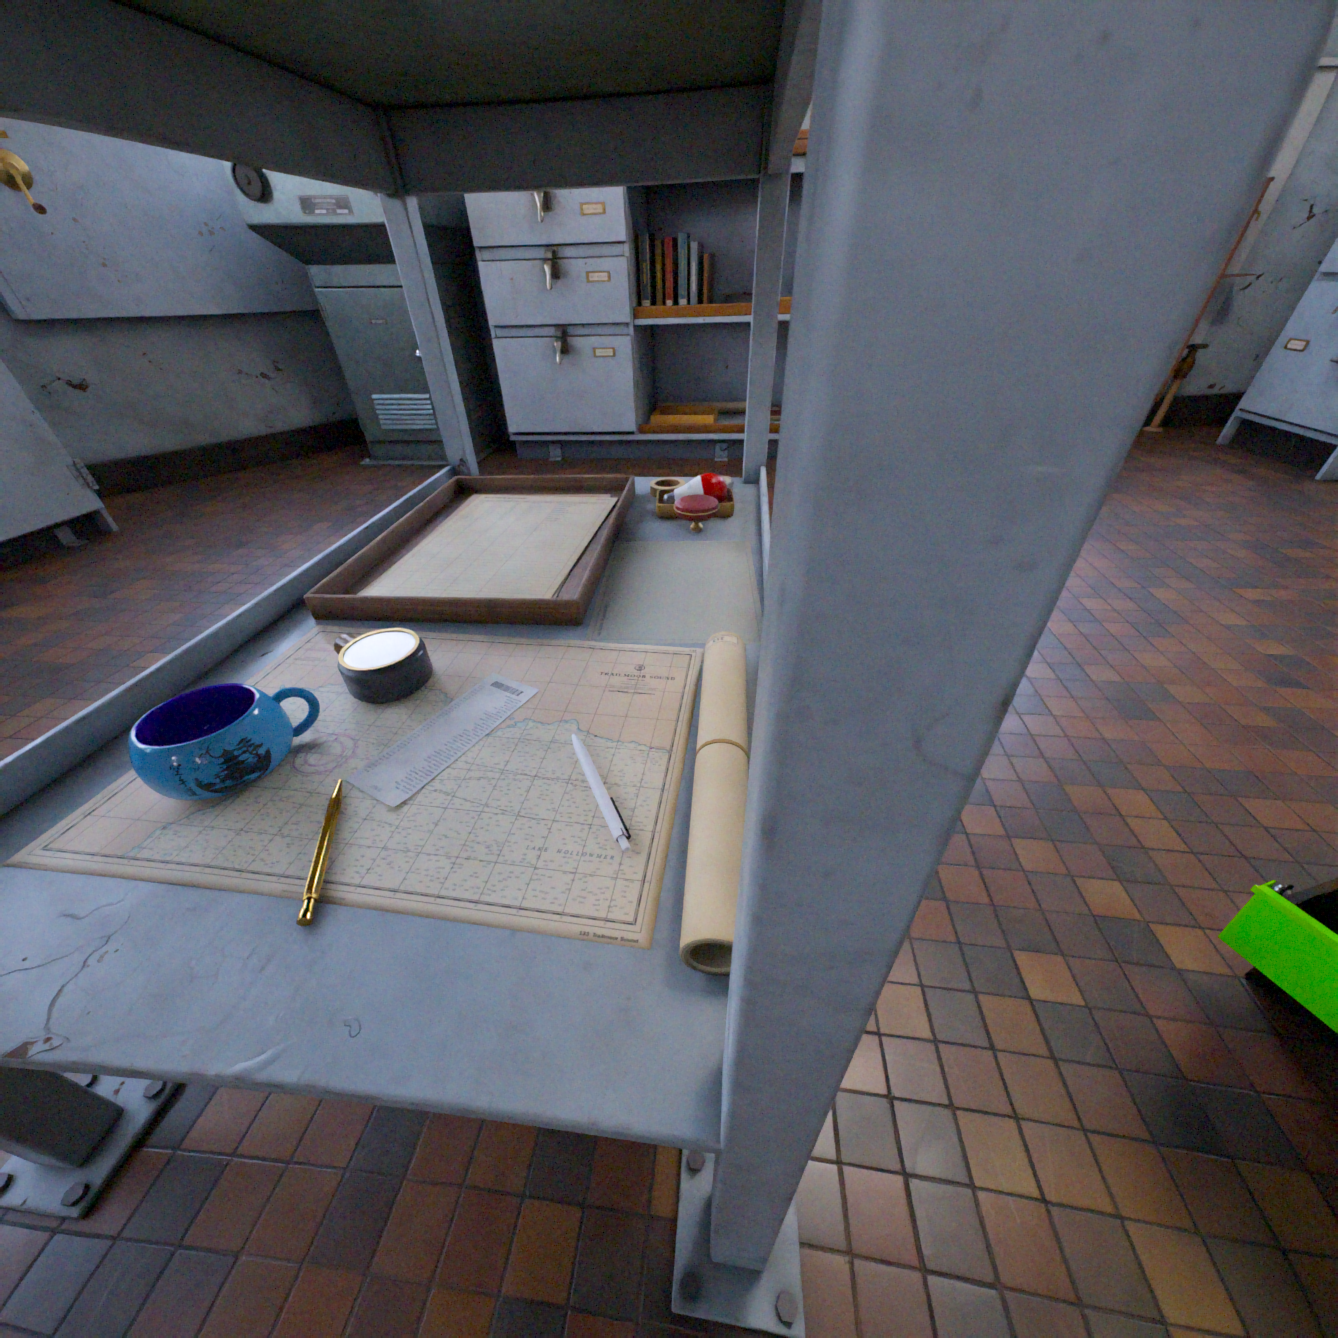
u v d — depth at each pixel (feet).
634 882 1.330
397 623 2.352
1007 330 0.222
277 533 5.877
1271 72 0.180
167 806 1.572
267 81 2.223
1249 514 5.338
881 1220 1.571
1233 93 0.183
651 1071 1.018
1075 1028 1.932
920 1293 1.470
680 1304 1.444
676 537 2.980
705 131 2.729
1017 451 0.247
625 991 1.131
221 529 6.004
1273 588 4.241
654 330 7.900
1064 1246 1.534
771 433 7.156
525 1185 1.648
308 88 2.417
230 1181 1.695
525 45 2.089
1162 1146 1.693
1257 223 6.669
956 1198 1.604
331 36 2.001
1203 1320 1.438
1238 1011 1.974
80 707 3.568
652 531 3.057
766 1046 0.657
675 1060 1.030
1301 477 6.015
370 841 1.451
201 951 1.233
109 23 1.700
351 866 1.391
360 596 2.308
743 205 7.005
